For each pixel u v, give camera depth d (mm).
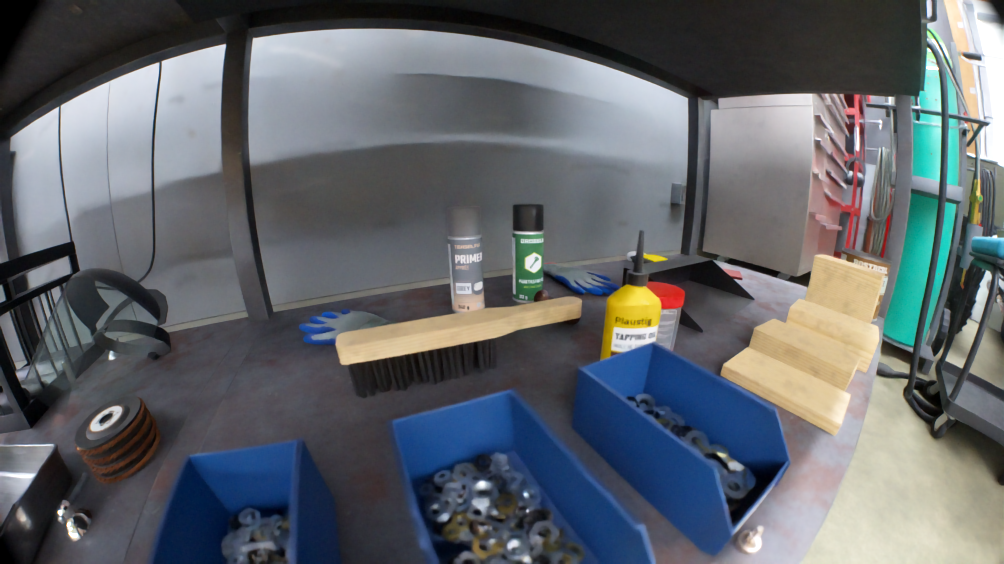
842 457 200
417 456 232
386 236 903
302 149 708
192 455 143
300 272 813
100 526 85
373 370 361
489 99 895
